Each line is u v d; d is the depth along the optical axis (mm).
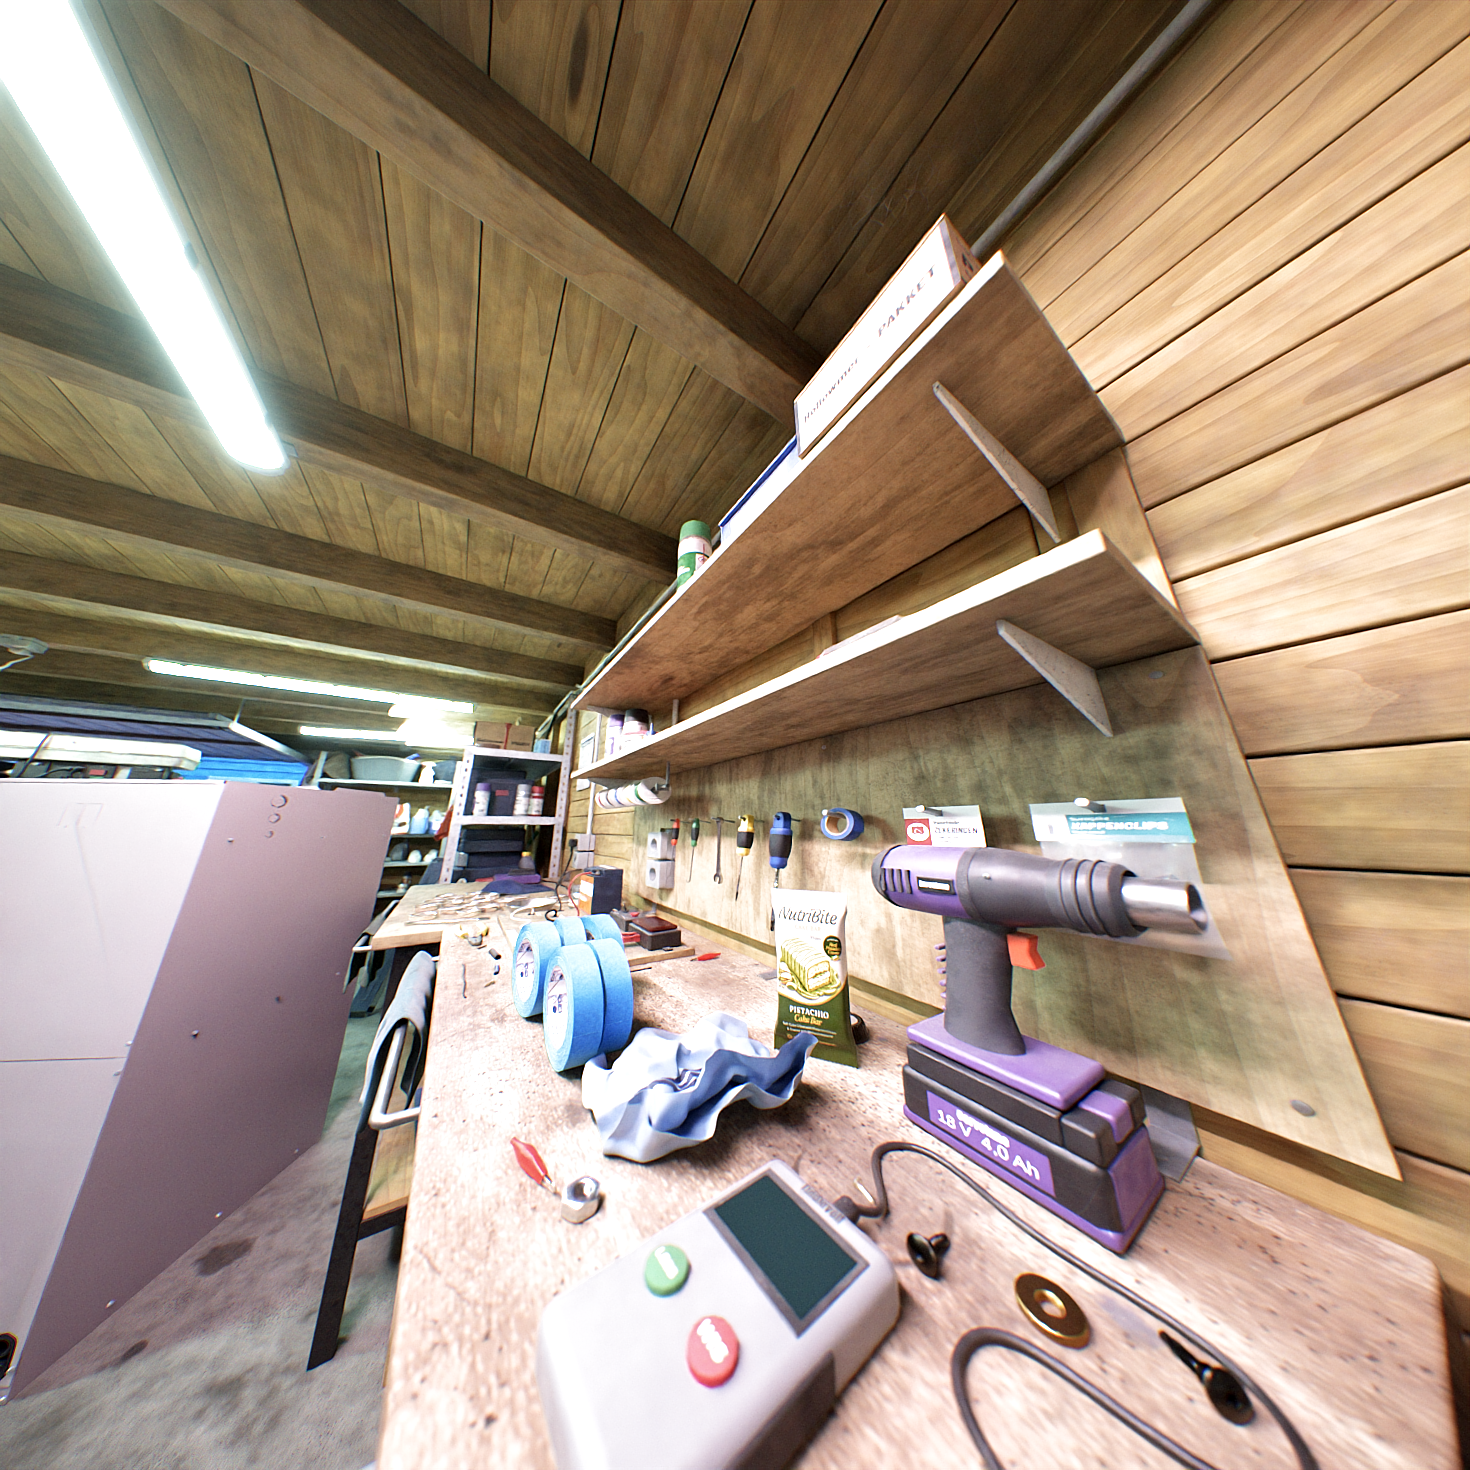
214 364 627
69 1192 716
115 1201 763
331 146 536
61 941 820
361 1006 1956
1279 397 294
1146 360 363
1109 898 230
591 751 1764
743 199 581
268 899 1028
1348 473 264
